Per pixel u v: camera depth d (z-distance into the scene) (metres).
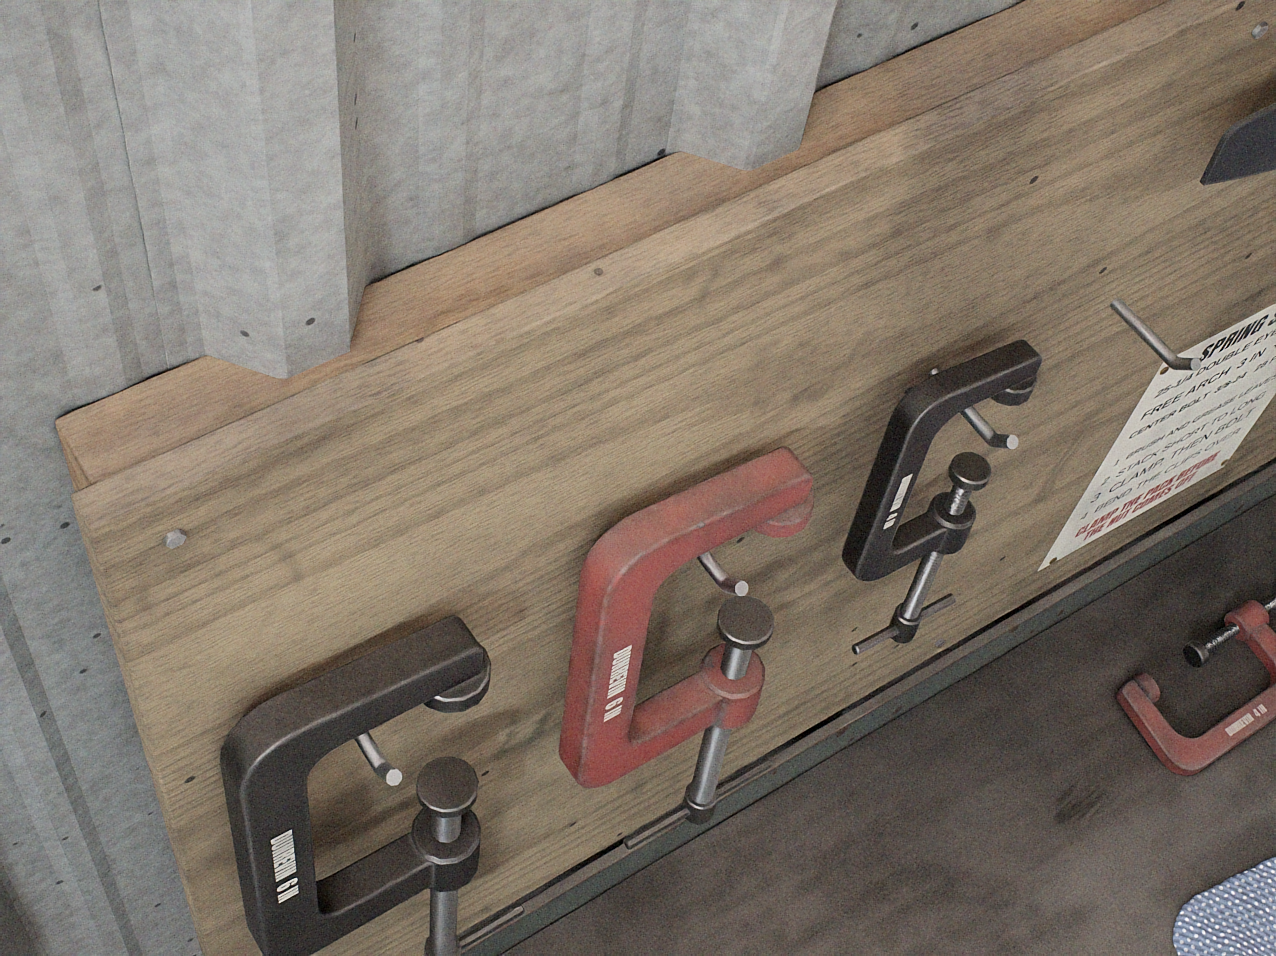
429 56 0.690
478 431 0.801
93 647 0.880
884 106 0.860
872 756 1.629
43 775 0.942
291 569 0.801
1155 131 0.967
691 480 0.971
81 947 1.143
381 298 0.772
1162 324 1.210
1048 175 0.933
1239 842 1.624
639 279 0.781
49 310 0.681
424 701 0.900
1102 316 1.135
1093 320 1.131
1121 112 0.926
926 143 0.837
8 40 0.573
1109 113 0.919
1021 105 0.858
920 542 1.131
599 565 0.931
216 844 0.982
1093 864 1.599
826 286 0.886
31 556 0.794
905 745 1.638
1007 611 1.550
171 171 0.656
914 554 1.138
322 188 0.667
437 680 0.892
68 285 0.673
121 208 0.661
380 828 1.103
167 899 1.162
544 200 0.807
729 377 0.902
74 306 0.683
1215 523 1.776
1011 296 1.028
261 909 0.960
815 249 0.851
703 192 0.821
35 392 0.712
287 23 0.595
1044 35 0.895
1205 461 1.538
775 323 0.886
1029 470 1.289
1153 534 1.709
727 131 0.814
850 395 1.005
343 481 0.769
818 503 1.104
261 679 0.865
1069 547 1.504
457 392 0.766
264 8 0.584
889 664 1.468
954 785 1.623
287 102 0.623
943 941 1.548
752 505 0.952
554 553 0.944
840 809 1.599
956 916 1.561
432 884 1.068
